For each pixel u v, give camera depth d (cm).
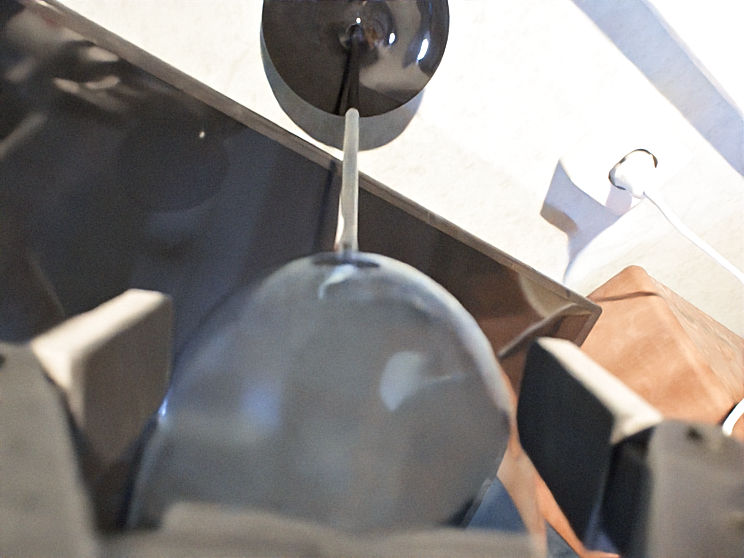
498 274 43.6
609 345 57.6
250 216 33.7
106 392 7.8
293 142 33.2
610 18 41.5
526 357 11.0
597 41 42.8
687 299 70.3
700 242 44.6
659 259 63.6
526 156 50.1
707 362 50.5
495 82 44.2
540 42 42.2
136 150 29.7
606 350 57.7
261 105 43.0
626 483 7.2
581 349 60.2
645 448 7.3
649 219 58.4
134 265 31.9
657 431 6.7
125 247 31.3
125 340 8.3
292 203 34.5
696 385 49.2
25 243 29.1
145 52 28.5
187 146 30.7
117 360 8.1
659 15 39.5
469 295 43.2
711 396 47.9
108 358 7.8
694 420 6.8
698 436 6.5
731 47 42.9
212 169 31.7
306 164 33.9
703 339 58.5
